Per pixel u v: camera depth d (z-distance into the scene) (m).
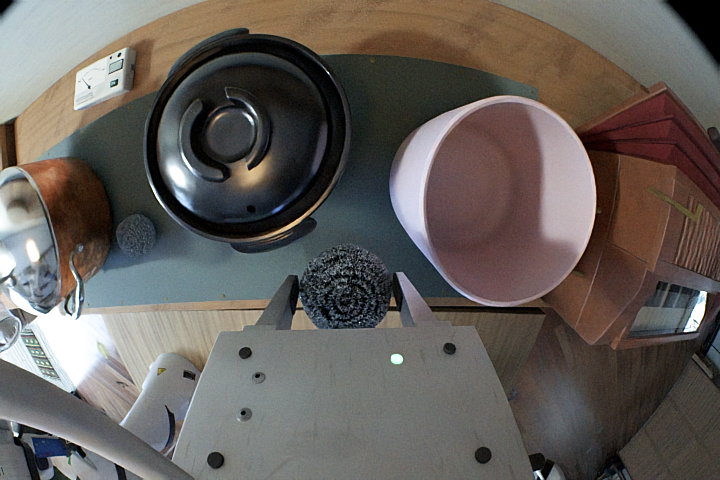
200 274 0.430
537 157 0.229
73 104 0.225
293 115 0.187
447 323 0.148
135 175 0.326
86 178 0.271
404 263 0.420
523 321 0.548
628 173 0.172
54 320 1.447
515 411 1.907
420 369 0.111
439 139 0.165
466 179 0.331
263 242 0.274
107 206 0.324
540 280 0.244
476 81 0.256
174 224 0.379
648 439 2.377
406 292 0.183
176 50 0.220
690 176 0.112
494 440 0.083
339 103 0.205
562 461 2.675
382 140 0.319
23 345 1.633
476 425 0.089
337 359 0.117
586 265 0.284
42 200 0.192
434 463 0.080
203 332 0.572
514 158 0.276
